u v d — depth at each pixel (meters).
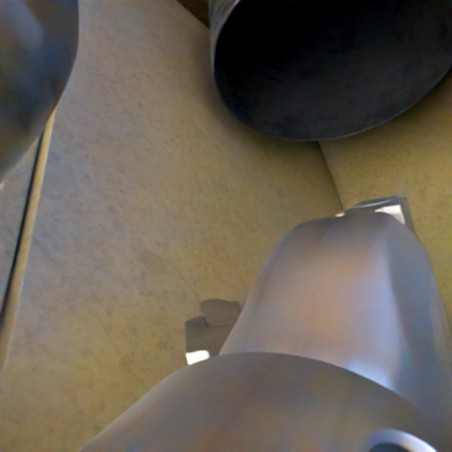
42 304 0.271
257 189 0.584
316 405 0.057
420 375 0.081
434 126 0.772
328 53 0.701
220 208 0.487
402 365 0.079
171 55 0.614
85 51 0.459
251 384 0.061
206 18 0.781
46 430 0.235
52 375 0.252
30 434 0.228
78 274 0.302
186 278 0.381
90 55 0.462
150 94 0.511
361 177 0.819
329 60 0.692
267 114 0.614
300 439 0.051
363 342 0.080
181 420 0.055
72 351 0.268
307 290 0.095
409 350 0.083
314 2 0.774
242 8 0.767
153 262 0.362
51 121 0.368
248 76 0.646
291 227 0.598
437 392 0.083
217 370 0.068
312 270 0.100
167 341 0.327
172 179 0.449
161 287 0.353
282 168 0.693
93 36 0.487
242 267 0.455
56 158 0.346
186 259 0.395
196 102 0.591
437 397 0.083
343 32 0.704
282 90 0.662
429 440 0.059
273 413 0.055
